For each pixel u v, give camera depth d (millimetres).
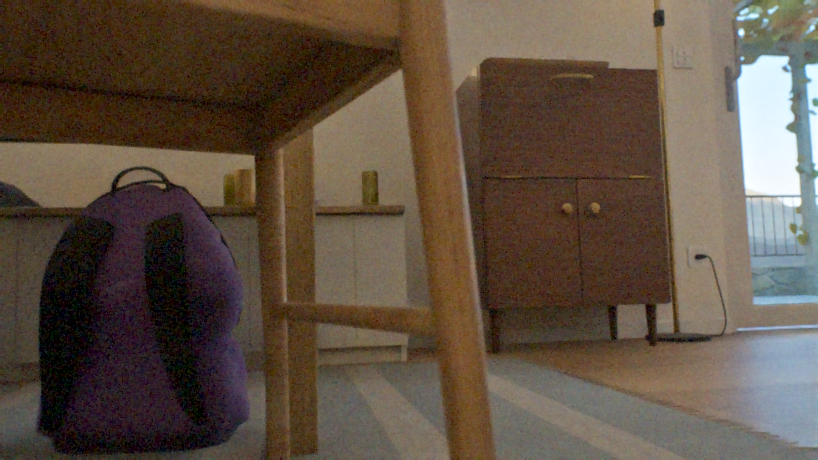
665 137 2370
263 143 700
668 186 2356
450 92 390
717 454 810
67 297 870
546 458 812
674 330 2321
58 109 628
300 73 593
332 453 865
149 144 666
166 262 878
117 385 892
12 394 1465
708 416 1036
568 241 2039
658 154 2121
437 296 369
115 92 658
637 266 2074
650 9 2572
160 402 889
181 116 683
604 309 2428
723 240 2543
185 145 683
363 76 469
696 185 2542
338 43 512
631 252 2074
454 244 370
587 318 2412
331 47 525
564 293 2021
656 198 2107
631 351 1989
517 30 2461
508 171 2022
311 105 566
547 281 2015
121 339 905
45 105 623
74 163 2134
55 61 566
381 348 1903
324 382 1501
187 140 684
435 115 382
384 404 1205
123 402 889
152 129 668
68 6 458
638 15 2560
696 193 2539
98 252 898
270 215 714
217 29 505
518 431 960
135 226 938
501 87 2042
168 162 2188
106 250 924
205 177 2206
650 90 2136
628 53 2537
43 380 875
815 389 1264
